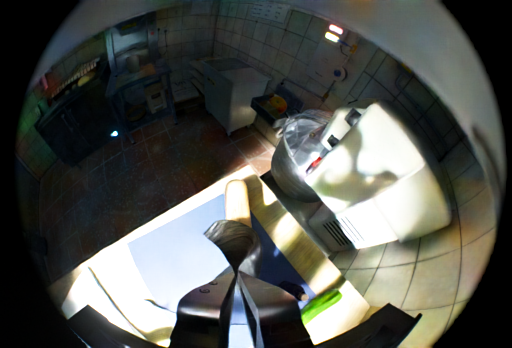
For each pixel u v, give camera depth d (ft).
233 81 3.403
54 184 1.826
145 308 0.529
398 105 1.894
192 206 1.100
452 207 0.700
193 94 5.178
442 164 1.306
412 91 1.507
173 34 3.621
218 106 4.588
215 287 0.210
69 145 1.891
